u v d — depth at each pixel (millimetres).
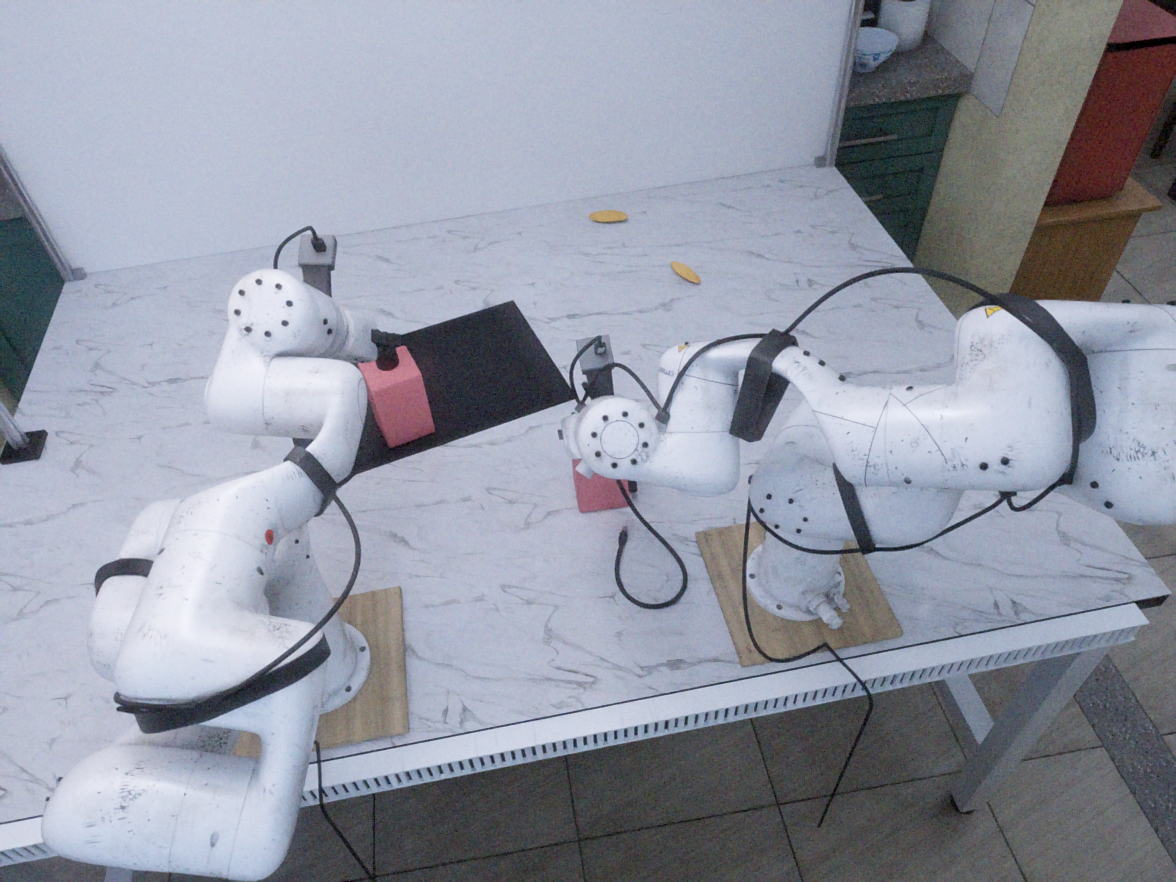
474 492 1271
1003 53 1712
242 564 650
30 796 997
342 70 1533
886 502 776
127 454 1371
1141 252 2819
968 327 652
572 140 1706
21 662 1121
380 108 1593
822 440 864
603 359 905
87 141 1543
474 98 1611
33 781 1009
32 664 1118
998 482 645
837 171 1816
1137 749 1721
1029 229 1893
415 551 1204
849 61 1670
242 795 621
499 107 1632
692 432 763
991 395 633
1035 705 1328
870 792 1697
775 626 1076
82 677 1100
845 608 1053
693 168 1799
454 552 1198
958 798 1638
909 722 1789
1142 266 2769
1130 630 1078
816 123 1773
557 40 1561
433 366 1466
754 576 1122
